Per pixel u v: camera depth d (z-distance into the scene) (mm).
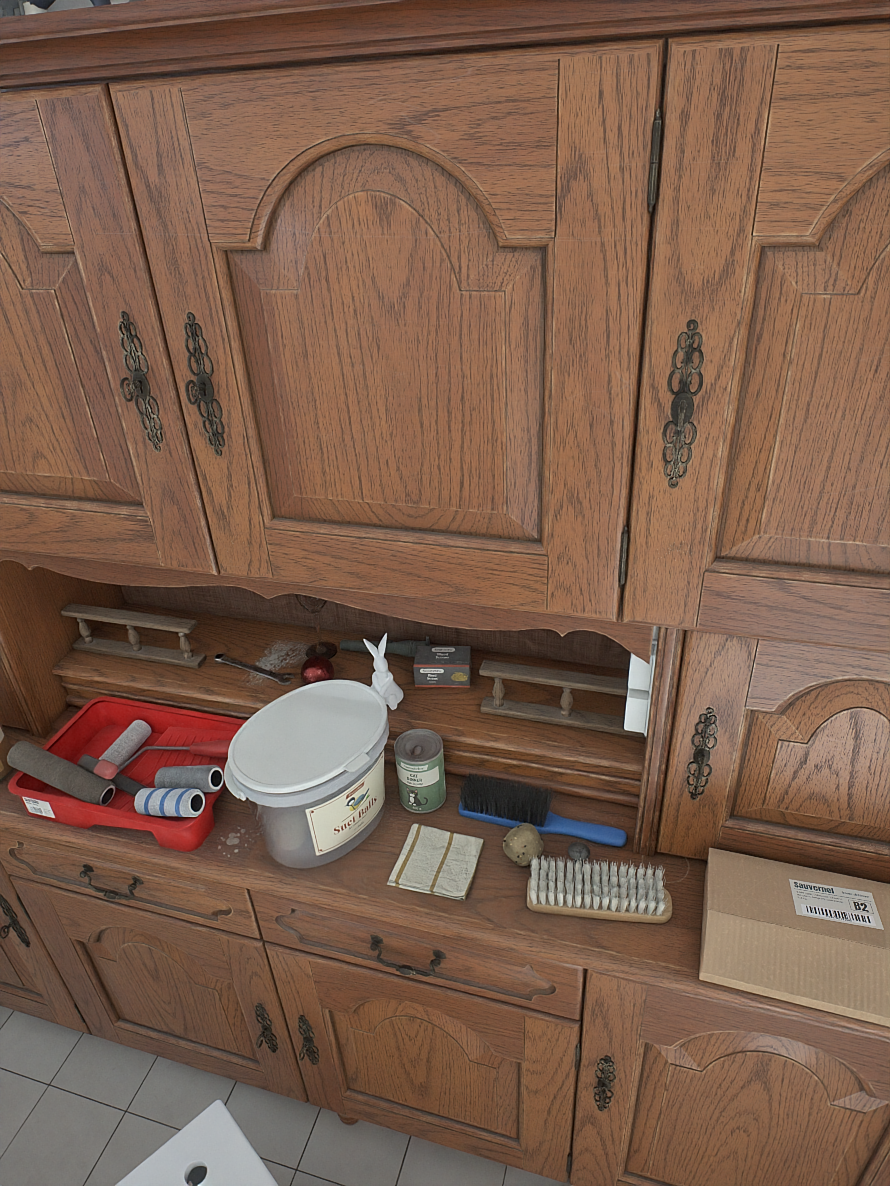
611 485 805
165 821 1183
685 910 1078
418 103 674
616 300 711
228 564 1012
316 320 806
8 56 749
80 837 1247
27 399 969
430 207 722
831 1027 980
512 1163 1429
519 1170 1572
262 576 1006
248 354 861
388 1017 1289
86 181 797
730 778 1036
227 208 770
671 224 666
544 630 1378
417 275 753
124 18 678
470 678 1359
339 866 1172
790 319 683
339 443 874
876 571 786
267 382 867
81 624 1485
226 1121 1289
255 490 939
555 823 1198
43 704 1456
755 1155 1187
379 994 1250
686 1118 1188
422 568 928
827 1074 1042
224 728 1379
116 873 1291
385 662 1288
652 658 1032
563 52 626
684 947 1032
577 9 607
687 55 603
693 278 683
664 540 820
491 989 1156
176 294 834
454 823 1230
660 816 1115
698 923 1060
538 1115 1308
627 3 596
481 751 1274
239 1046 1514
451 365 790
